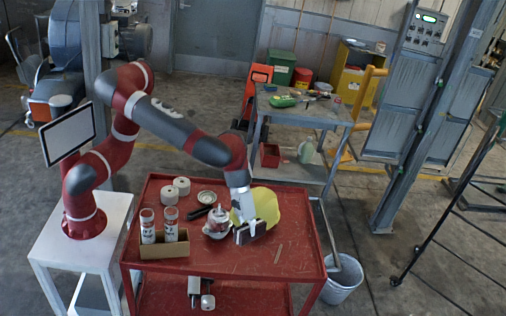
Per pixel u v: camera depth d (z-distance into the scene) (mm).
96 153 1192
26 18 4215
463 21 1767
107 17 1726
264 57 4772
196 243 1415
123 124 1187
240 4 4457
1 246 1985
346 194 3090
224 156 905
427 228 2846
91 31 1720
